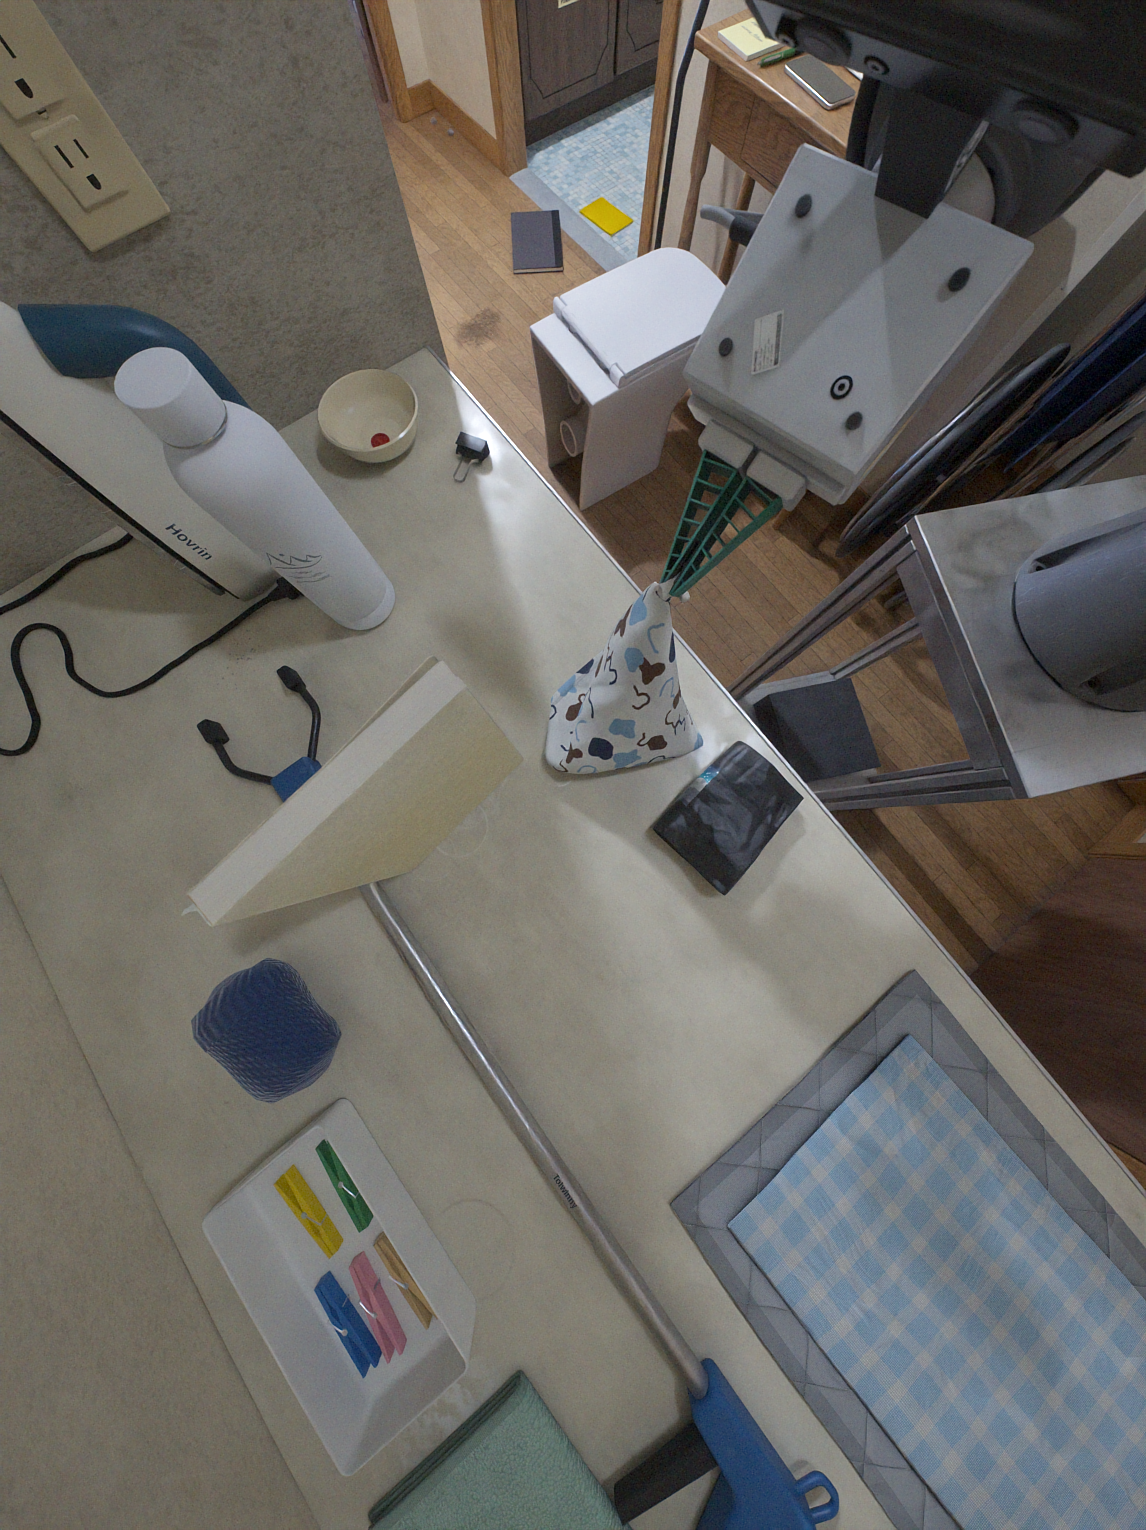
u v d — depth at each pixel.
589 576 0.427
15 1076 0.305
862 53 0.109
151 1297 0.293
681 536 0.238
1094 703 0.466
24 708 0.404
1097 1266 0.302
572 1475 0.280
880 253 0.149
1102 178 0.716
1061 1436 0.283
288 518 0.273
